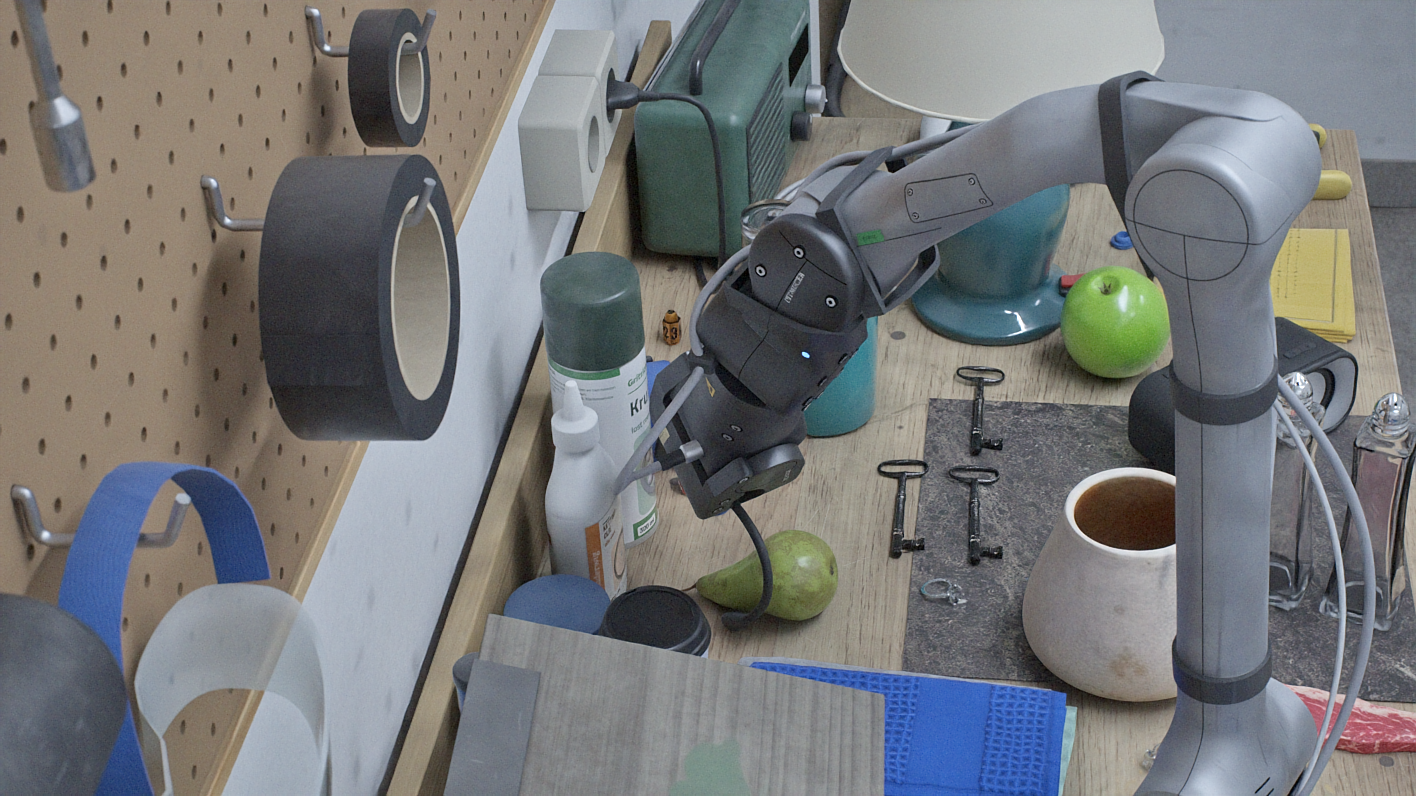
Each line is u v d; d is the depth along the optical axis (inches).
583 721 41.53
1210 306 40.39
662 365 64.01
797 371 47.30
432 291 38.37
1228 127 39.66
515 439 59.85
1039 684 56.66
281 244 35.01
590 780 40.43
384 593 50.71
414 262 38.28
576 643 43.10
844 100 112.41
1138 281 65.23
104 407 32.65
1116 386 66.55
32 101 29.95
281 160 39.83
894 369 67.76
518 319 62.79
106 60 32.22
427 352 38.14
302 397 35.52
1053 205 66.67
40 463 30.61
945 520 61.89
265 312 34.96
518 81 56.87
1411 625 57.65
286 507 40.88
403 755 50.63
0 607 22.60
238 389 38.15
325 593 46.42
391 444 50.78
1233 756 46.29
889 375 67.53
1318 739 46.76
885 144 78.48
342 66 43.07
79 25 31.27
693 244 71.71
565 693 42.00
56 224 30.80
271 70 39.12
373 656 50.06
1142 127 40.93
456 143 51.72
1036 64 61.15
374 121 40.56
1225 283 39.82
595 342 57.71
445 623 54.15
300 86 40.75
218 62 36.59
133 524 29.98
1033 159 41.68
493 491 58.12
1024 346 68.40
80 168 26.60
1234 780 46.28
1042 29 60.82
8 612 22.55
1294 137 40.04
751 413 49.95
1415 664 56.51
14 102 29.39
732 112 69.28
